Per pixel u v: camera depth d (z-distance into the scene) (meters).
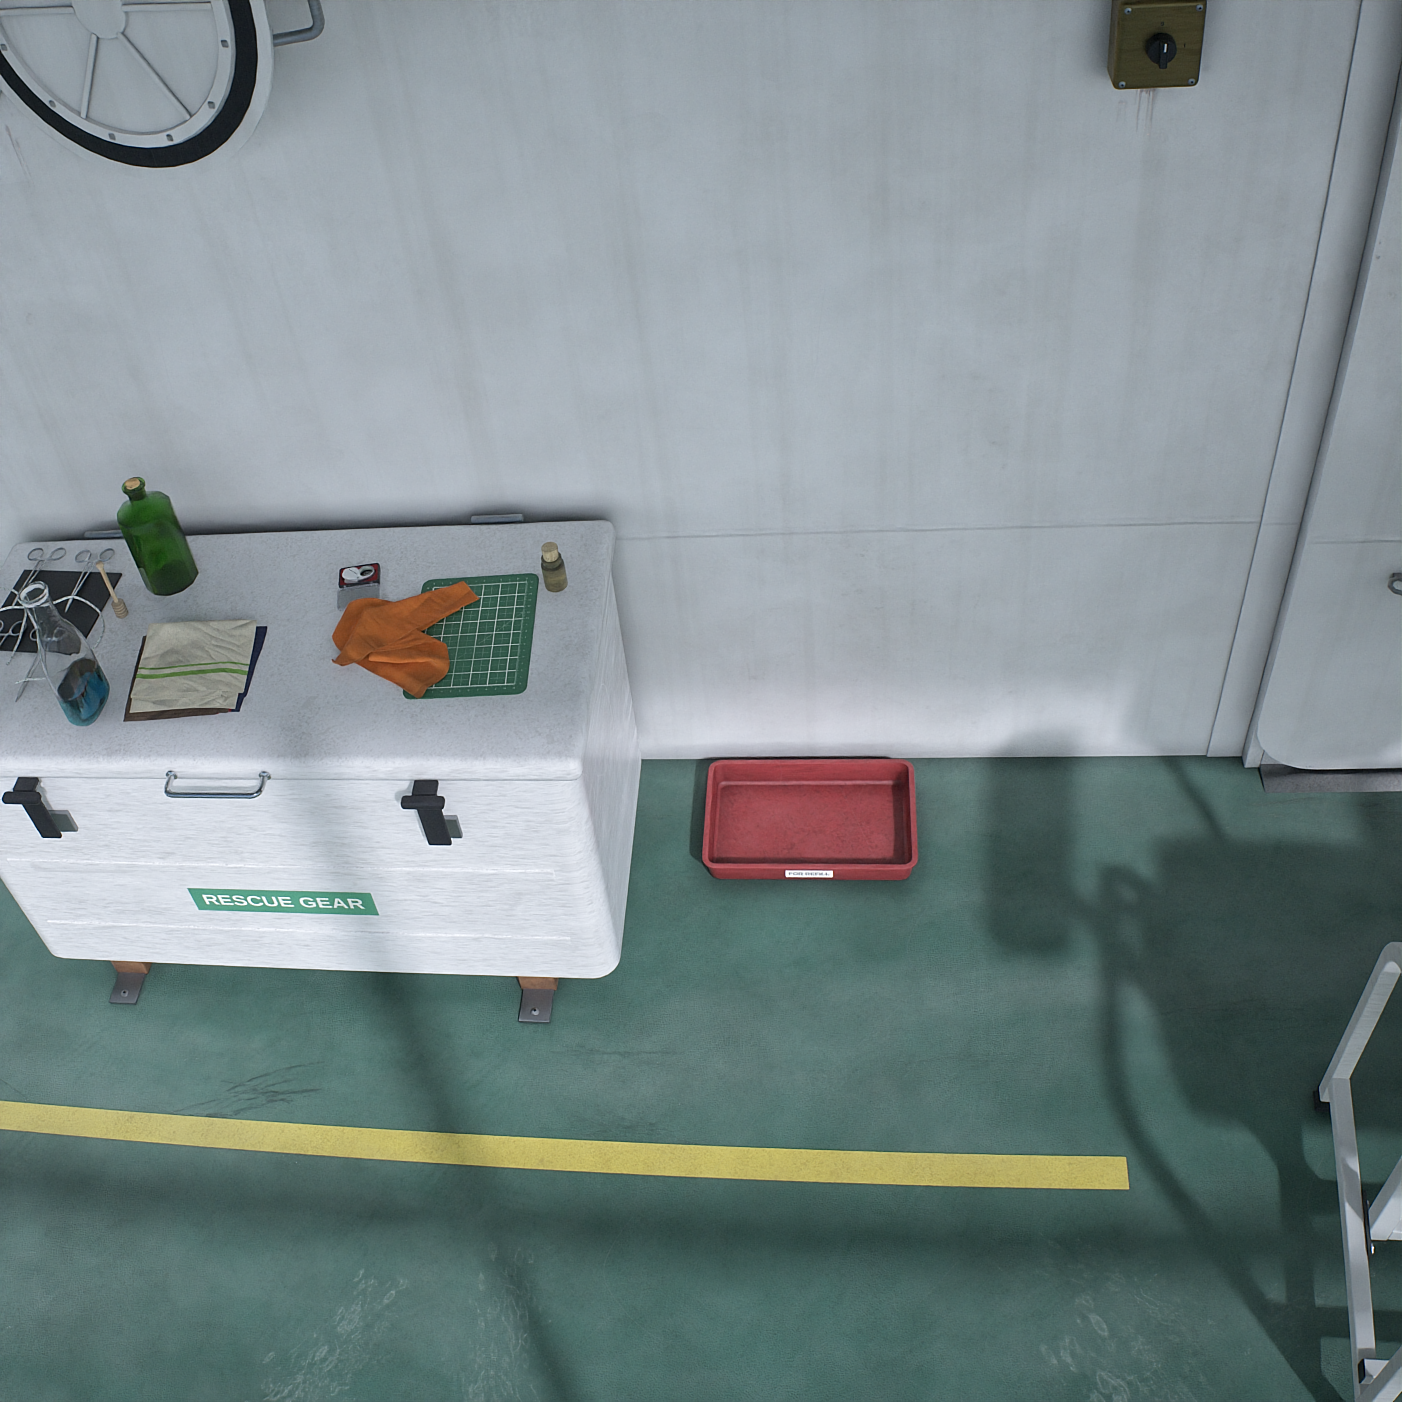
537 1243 2.184
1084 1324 1.964
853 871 2.502
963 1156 2.162
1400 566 2.159
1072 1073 2.220
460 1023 2.465
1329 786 2.480
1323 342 1.964
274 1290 2.196
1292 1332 1.899
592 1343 2.068
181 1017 2.561
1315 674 2.339
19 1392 2.139
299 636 2.265
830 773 2.660
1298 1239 1.983
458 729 2.083
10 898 2.805
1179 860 2.440
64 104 1.878
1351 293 1.904
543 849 2.167
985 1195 2.116
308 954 2.465
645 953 2.499
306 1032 2.501
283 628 2.283
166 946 2.513
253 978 2.593
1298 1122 2.098
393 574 2.325
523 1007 2.460
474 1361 2.077
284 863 2.285
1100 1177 2.101
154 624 2.288
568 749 2.025
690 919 2.530
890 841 2.565
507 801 2.099
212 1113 2.422
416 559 2.340
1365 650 2.287
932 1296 2.031
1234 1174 2.065
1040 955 2.368
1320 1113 2.100
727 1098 2.294
